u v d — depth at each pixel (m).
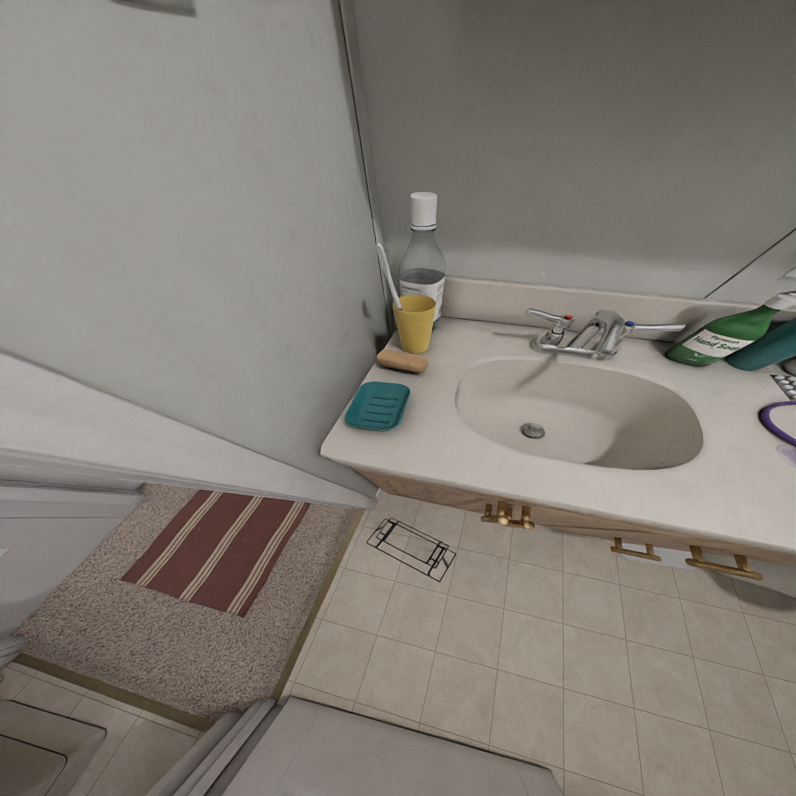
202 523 1.016
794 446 0.325
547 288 0.404
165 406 0.175
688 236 0.316
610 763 0.658
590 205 0.307
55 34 0.097
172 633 0.818
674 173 0.268
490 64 0.229
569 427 0.508
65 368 0.126
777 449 0.323
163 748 0.677
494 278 0.421
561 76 0.227
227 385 0.216
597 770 0.651
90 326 0.129
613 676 0.753
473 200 0.326
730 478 0.300
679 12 0.191
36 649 0.796
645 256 0.346
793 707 0.714
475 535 0.986
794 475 0.302
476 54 0.226
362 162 0.296
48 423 0.120
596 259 0.362
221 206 0.170
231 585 0.891
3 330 0.106
